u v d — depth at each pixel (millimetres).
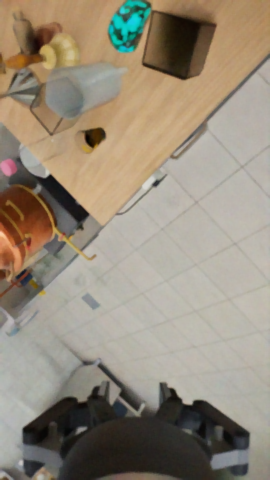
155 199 1763
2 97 606
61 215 1160
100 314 3001
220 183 1481
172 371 2888
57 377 3890
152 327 2610
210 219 1636
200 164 1479
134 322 2727
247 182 1400
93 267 2563
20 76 618
